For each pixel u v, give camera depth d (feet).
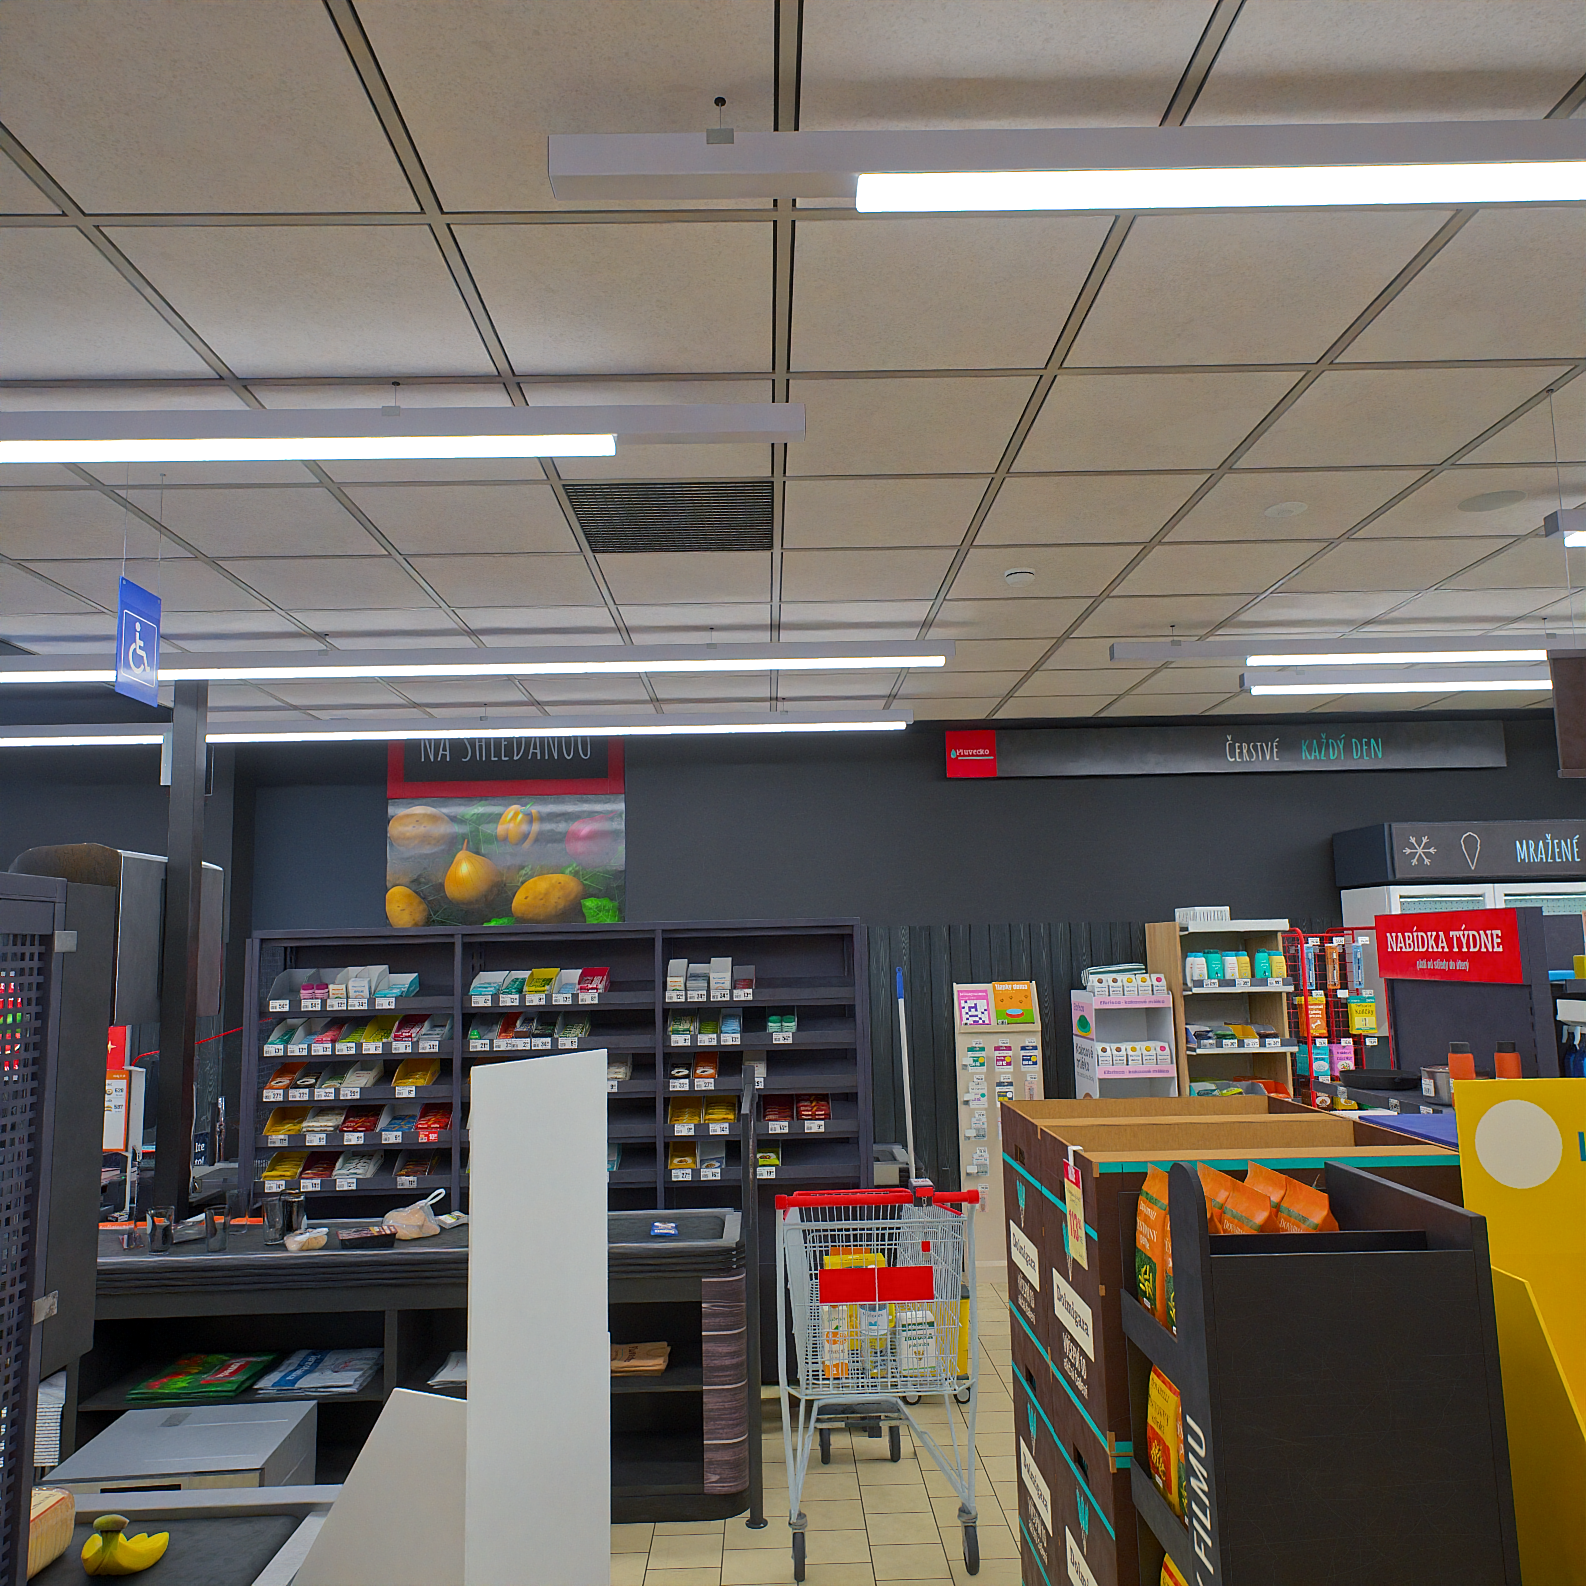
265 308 7.925
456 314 8.040
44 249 7.240
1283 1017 21.253
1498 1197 6.147
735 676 18.738
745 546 12.743
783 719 20.330
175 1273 13.056
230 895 24.221
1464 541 13.139
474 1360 5.028
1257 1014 22.376
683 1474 13.176
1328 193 6.069
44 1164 5.642
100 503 11.204
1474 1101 6.202
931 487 11.229
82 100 6.009
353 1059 15.507
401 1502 5.073
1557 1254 6.119
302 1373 13.478
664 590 14.229
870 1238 15.196
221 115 6.127
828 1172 15.371
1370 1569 4.797
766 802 23.665
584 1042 15.523
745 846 23.555
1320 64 5.942
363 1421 14.376
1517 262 7.729
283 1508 7.169
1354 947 21.266
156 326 8.125
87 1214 5.989
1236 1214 5.591
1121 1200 6.210
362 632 15.777
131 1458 11.194
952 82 5.995
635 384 9.073
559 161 5.918
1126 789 23.800
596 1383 5.723
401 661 15.700
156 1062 16.727
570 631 15.941
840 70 5.896
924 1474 13.862
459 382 8.978
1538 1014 13.020
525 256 7.393
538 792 25.514
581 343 8.451
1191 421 9.942
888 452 10.415
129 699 20.670
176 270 7.477
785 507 11.651
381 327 8.187
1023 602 15.061
